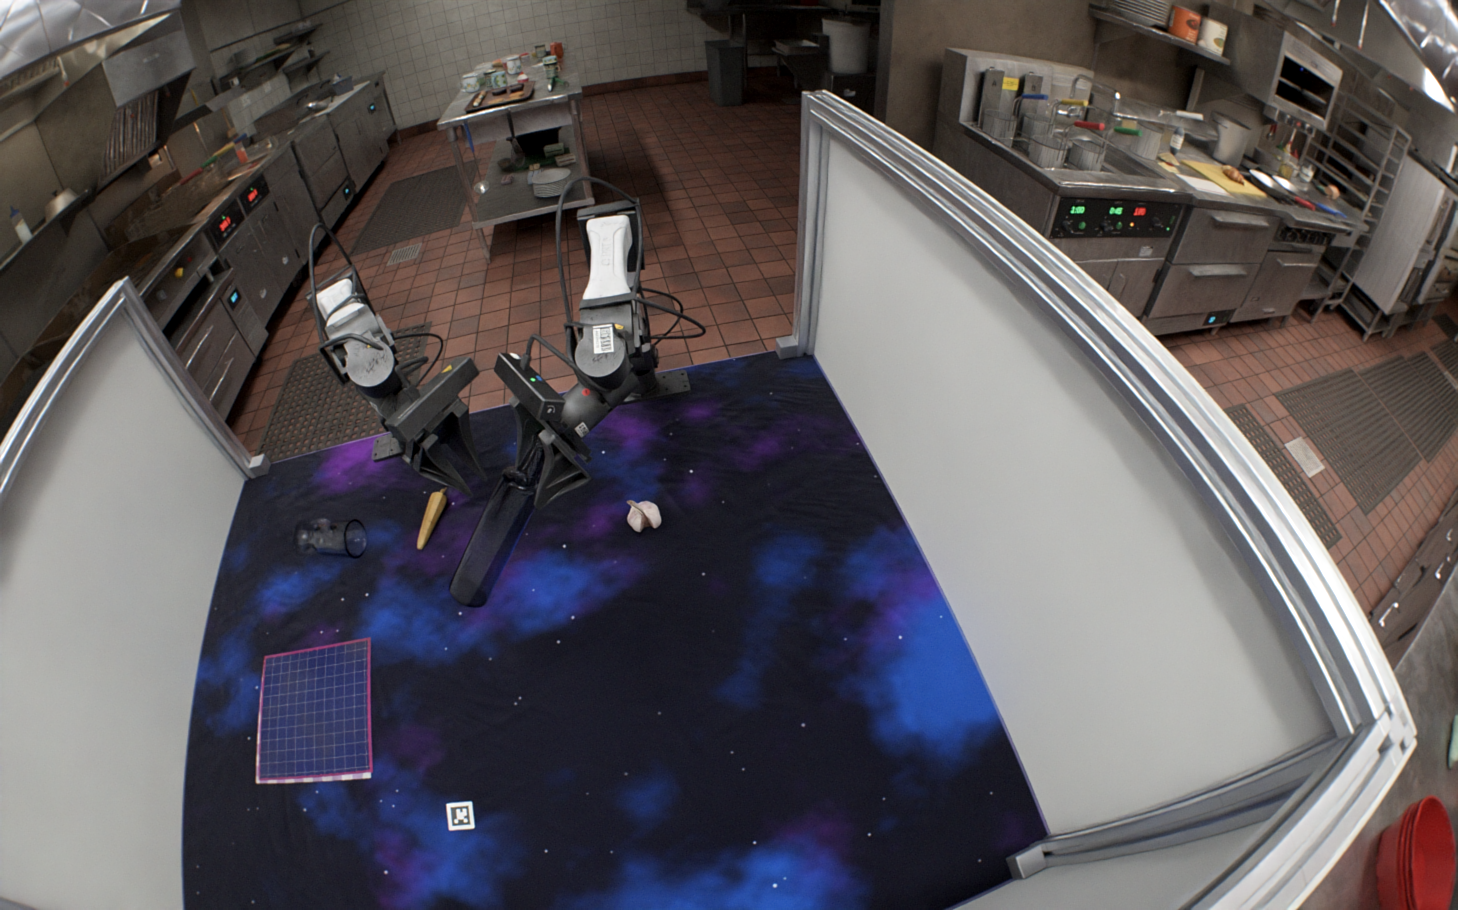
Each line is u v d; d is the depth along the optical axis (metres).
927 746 0.723
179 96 2.021
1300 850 0.137
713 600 0.906
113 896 0.363
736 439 1.130
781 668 0.824
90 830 0.391
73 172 1.479
